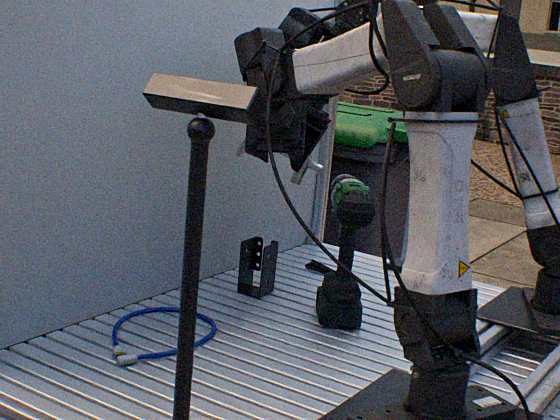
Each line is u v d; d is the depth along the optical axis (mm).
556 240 1301
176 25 1336
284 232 1737
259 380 1149
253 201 1619
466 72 913
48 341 1210
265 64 1157
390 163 2512
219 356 1214
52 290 1229
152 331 1281
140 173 1337
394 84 931
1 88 1081
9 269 1153
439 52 907
